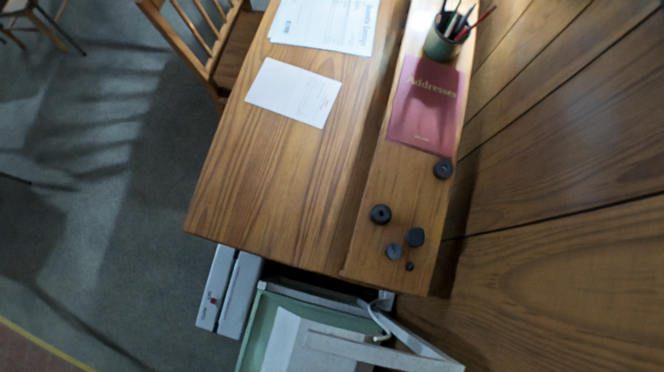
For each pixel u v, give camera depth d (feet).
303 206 2.866
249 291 3.964
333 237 2.828
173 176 5.407
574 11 1.418
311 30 3.156
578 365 0.931
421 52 2.484
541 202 1.474
